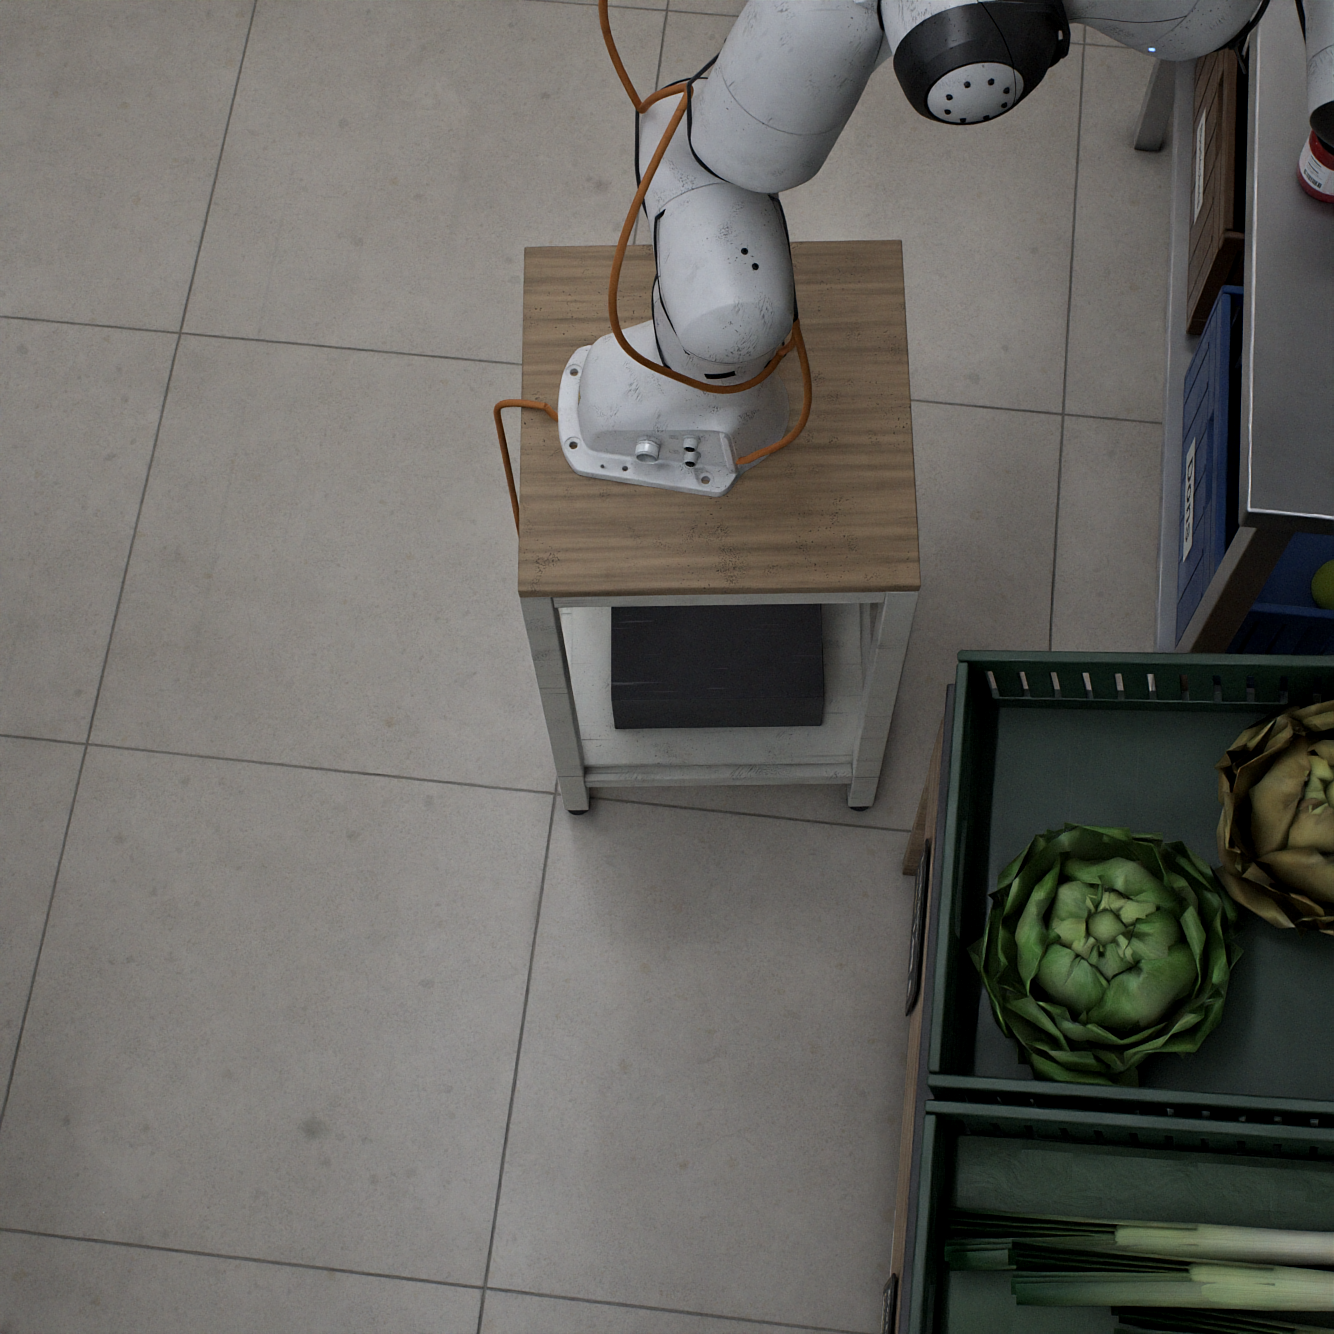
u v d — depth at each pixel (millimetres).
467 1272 2522
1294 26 2075
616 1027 2623
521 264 3023
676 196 1785
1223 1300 1748
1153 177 3047
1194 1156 1842
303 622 2831
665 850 2704
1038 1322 1820
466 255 3030
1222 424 2405
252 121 3123
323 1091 2604
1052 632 2798
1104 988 1846
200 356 2982
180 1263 2535
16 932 2688
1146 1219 1831
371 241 3043
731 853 2700
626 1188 2553
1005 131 3082
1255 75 2059
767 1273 2513
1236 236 2494
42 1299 2524
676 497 2102
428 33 3172
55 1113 2603
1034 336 2959
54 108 3141
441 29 3174
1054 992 1877
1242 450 1934
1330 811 1840
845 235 3026
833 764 2598
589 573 2074
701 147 1697
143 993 2655
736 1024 2621
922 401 2926
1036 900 1873
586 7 3181
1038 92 3105
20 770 2766
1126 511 2858
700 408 2017
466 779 2745
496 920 2677
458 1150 2574
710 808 2722
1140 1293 1758
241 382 2966
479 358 2969
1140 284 2984
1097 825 2016
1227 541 2580
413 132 3109
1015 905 1930
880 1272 2510
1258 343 1949
